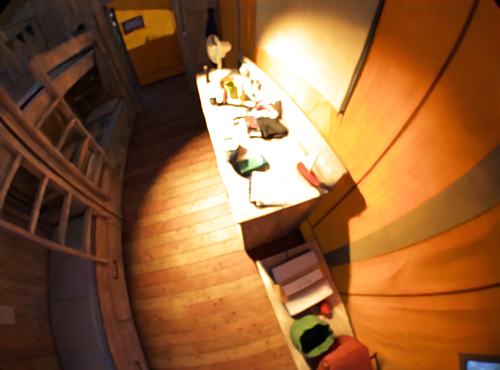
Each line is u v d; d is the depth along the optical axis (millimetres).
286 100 849
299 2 468
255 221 767
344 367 450
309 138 773
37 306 471
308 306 769
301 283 827
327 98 658
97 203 1159
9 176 267
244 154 837
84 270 835
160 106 2519
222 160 818
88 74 1376
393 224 497
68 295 700
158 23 1941
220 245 1454
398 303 468
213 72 1279
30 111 396
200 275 1318
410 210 413
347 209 782
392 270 516
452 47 114
